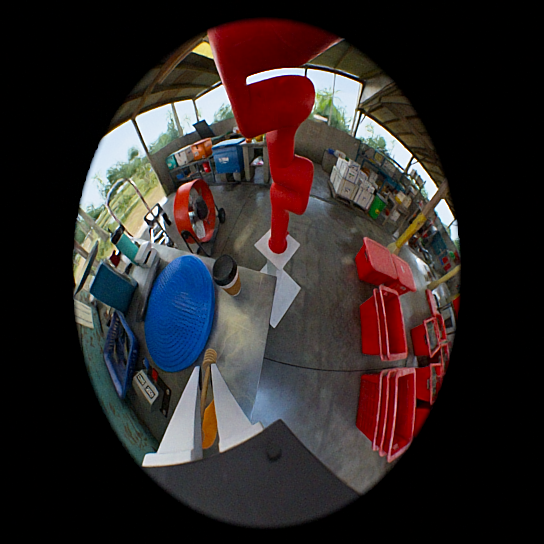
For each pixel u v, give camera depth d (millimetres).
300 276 1260
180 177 2416
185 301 253
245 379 225
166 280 278
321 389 771
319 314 1075
